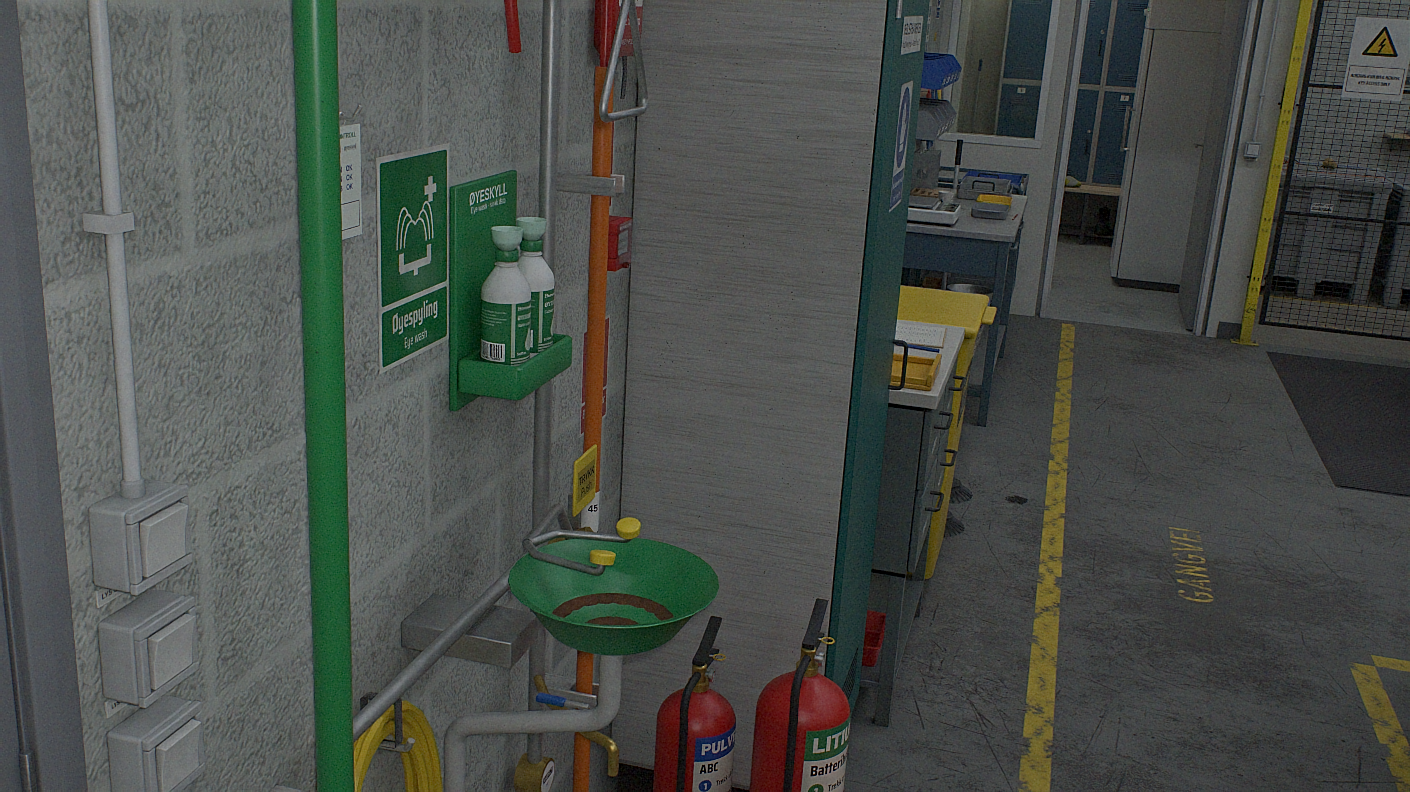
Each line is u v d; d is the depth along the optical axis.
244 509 1.452
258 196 1.401
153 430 1.285
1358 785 3.233
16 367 1.091
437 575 1.961
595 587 1.907
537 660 2.268
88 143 1.149
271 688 1.555
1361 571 4.508
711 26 2.472
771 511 2.701
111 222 1.147
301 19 1.264
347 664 1.477
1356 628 4.078
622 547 1.931
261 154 1.396
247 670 1.501
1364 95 7.083
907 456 3.157
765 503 2.700
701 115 2.522
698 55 2.493
